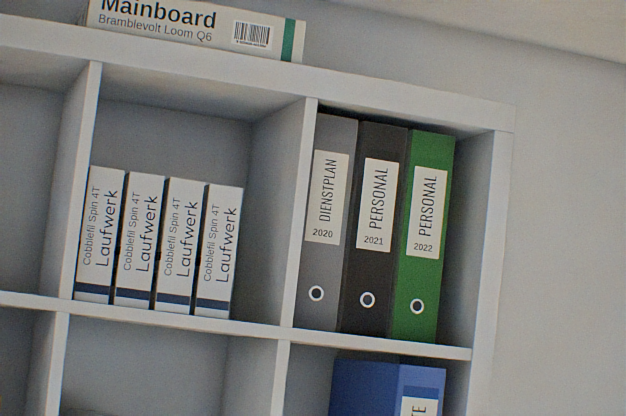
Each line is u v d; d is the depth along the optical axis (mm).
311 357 2198
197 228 1862
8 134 2069
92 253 1820
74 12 2121
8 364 2042
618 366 2385
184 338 2134
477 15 2230
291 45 1925
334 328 1937
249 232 2119
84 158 1812
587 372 2364
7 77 2017
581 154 2392
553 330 2348
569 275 2366
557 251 2362
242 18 1906
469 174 2076
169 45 1859
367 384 2048
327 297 1938
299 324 1922
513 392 2314
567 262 2366
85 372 2079
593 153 2400
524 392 2321
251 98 1981
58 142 2075
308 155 1914
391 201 1980
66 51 1812
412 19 2306
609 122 2416
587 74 2409
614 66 2429
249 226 2125
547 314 2346
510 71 2359
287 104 1997
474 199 2044
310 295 1929
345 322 1944
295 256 1897
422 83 2303
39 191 2078
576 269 2371
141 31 1860
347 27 2267
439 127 2043
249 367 2007
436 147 2010
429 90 1978
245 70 1891
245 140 2190
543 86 2378
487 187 2004
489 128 2005
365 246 1962
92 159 2108
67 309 1790
